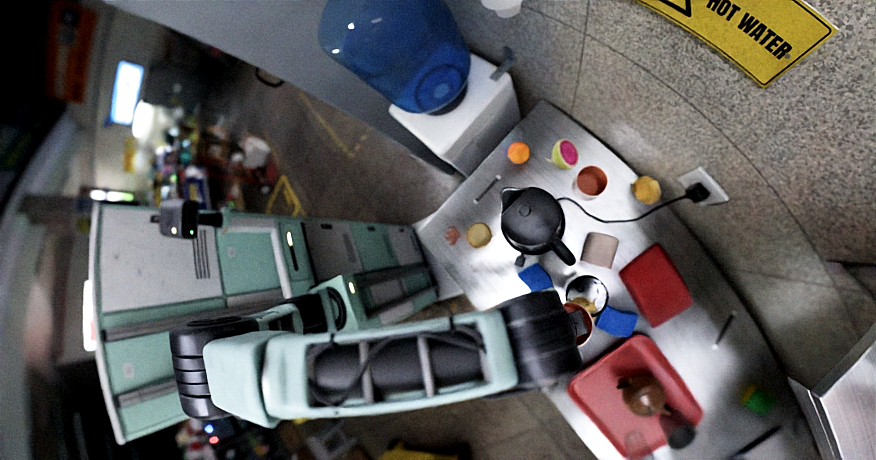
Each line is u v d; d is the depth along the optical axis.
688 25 0.129
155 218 0.415
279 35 0.433
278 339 0.159
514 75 0.611
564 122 0.551
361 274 1.031
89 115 3.938
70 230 2.945
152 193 5.265
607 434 0.463
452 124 0.636
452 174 1.666
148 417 0.263
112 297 0.289
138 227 0.375
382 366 0.157
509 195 0.463
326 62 0.571
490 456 1.504
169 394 0.320
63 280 3.324
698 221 0.362
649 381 0.387
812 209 0.100
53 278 2.982
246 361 0.138
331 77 0.620
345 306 0.618
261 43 0.421
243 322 0.204
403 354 0.163
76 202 2.998
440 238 0.748
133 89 4.700
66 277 3.491
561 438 1.250
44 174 2.411
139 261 0.361
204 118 6.568
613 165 0.494
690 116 0.223
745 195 0.204
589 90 0.398
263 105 3.419
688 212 0.380
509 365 0.155
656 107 0.274
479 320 0.168
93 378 3.503
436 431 1.754
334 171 2.327
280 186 2.928
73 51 2.402
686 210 0.383
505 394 0.167
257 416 0.131
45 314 2.331
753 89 0.111
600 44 0.270
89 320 3.612
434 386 0.150
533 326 0.162
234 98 4.491
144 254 0.375
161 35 4.285
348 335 0.163
